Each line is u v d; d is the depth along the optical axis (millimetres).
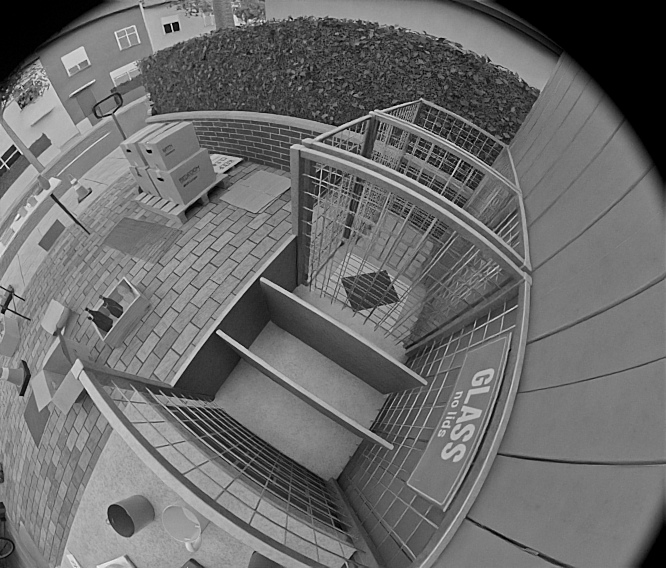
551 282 233
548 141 216
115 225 1594
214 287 1373
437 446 313
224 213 1558
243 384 800
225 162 1727
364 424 766
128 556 305
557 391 163
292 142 1377
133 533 281
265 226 1512
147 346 1270
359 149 1182
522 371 250
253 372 812
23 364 1157
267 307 738
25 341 1276
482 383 289
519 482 158
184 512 347
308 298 889
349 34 422
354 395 793
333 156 337
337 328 550
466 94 488
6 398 1106
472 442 240
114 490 352
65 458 1035
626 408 56
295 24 407
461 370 374
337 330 561
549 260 247
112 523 270
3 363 1205
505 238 459
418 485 290
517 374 229
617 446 53
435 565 177
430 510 268
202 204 1599
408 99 732
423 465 315
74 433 1094
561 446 124
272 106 1190
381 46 444
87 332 1295
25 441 1021
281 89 1009
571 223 178
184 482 203
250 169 1736
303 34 490
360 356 616
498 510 161
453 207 311
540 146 268
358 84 771
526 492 140
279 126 1265
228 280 1385
